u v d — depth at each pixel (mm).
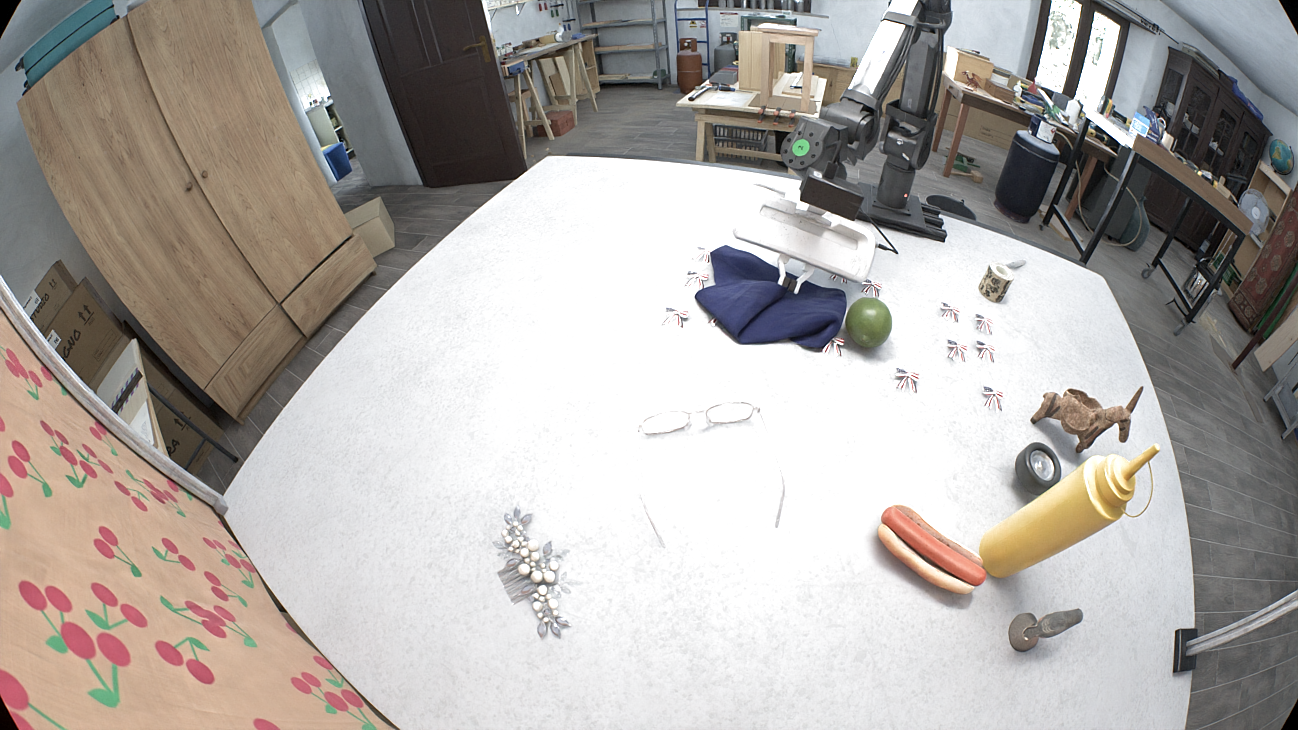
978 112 2872
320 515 408
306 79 3455
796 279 600
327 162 3505
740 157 2545
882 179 658
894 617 300
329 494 427
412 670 298
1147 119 863
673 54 3958
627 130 3181
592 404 488
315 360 1732
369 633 319
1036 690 210
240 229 1262
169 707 71
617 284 626
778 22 3258
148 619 111
